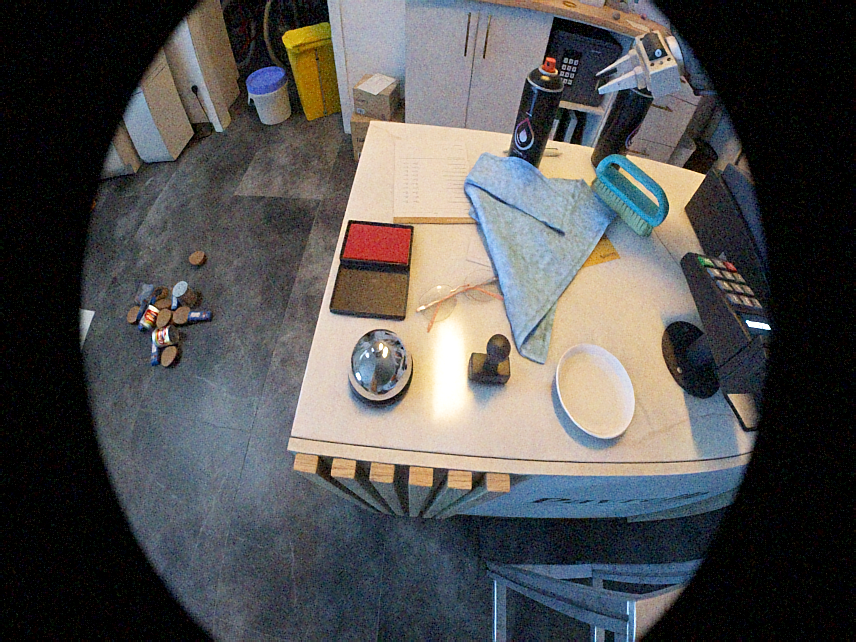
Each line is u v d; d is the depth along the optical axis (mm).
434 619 947
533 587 623
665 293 475
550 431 366
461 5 1261
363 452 346
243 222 1730
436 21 1319
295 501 1095
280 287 1531
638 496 518
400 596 975
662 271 497
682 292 479
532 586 629
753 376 282
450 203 540
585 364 405
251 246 1648
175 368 1300
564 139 1791
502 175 539
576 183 559
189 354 1336
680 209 583
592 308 453
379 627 927
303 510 1083
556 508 707
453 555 1043
